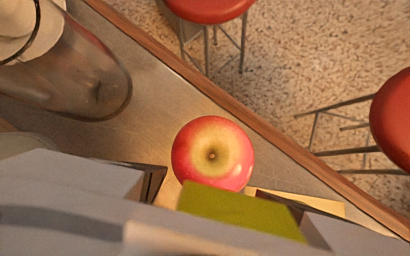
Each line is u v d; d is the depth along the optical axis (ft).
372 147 2.080
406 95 1.768
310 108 4.255
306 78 4.371
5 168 0.222
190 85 0.812
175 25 4.393
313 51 4.465
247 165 0.553
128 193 0.223
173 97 0.807
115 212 0.183
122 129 0.798
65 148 0.799
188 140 0.559
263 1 4.754
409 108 1.747
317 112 3.379
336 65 4.378
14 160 0.238
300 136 4.169
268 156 0.744
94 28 0.884
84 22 0.892
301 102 4.289
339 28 4.517
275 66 4.464
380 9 4.523
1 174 0.207
